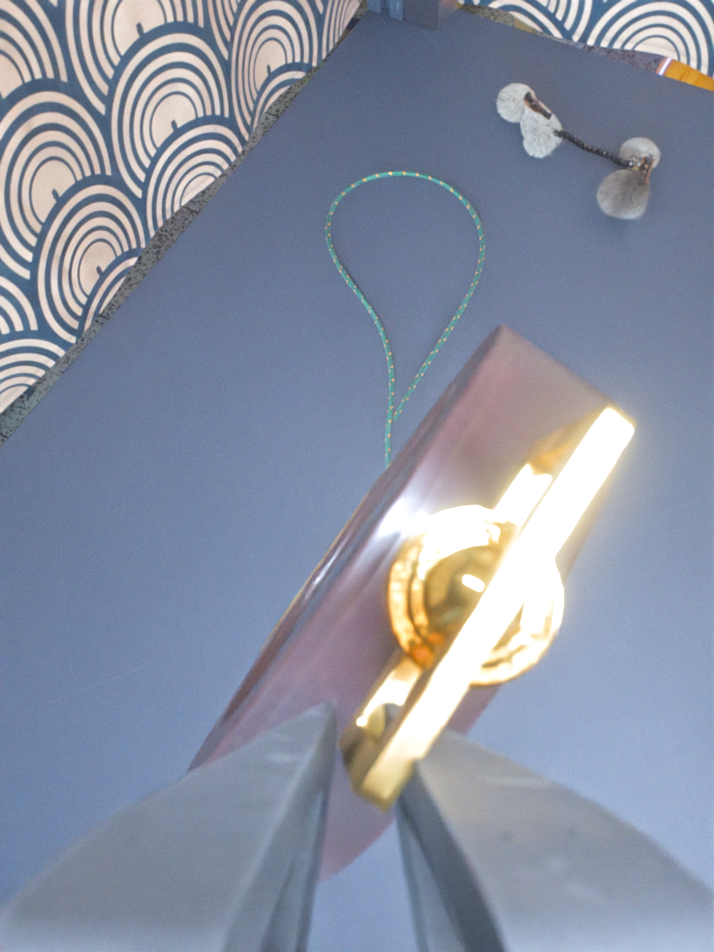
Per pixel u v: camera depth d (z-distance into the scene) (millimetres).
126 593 576
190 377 646
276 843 87
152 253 1656
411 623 126
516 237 671
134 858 77
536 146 693
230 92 690
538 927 65
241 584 571
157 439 625
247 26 681
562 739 510
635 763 500
